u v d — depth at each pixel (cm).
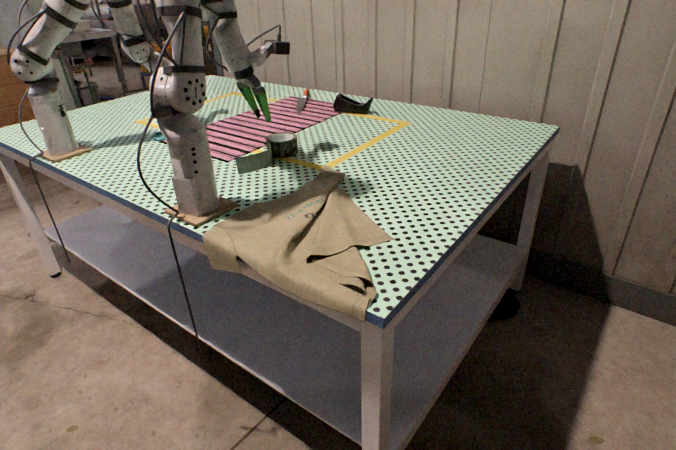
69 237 197.0
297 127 161.7
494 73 171.0
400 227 98.1
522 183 181.4
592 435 129.6
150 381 154.1
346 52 210.4
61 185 306.5
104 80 624.1
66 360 164.2
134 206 114.9
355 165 129.7
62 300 195.4
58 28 127.2
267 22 234.0
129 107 200.0
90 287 202.9
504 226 195.5
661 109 141.6
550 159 170.9
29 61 129.6
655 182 151.6
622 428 131.2
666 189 150.4
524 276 196.7
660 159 147.9
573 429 131.6
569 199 171.9
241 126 165.8
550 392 143.2
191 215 104.8
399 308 77.4
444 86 185.5
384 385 85.1
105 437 135.8
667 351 155.9
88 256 182.7
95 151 150.4
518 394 143.2
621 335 163.4
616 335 163.5
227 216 105.9
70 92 352.7
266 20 233.9
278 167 130.8
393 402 115.5
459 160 129.8
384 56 198.4
